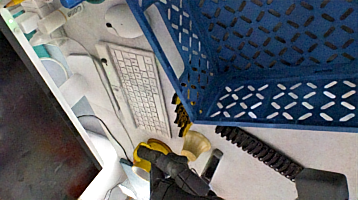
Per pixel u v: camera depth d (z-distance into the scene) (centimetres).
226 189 77.8
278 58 37.2
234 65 42.9
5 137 49.1
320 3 29.7
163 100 58.8
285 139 50.0
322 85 32.5
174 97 41.4
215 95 39.9
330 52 33.1
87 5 49.2
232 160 64.4
